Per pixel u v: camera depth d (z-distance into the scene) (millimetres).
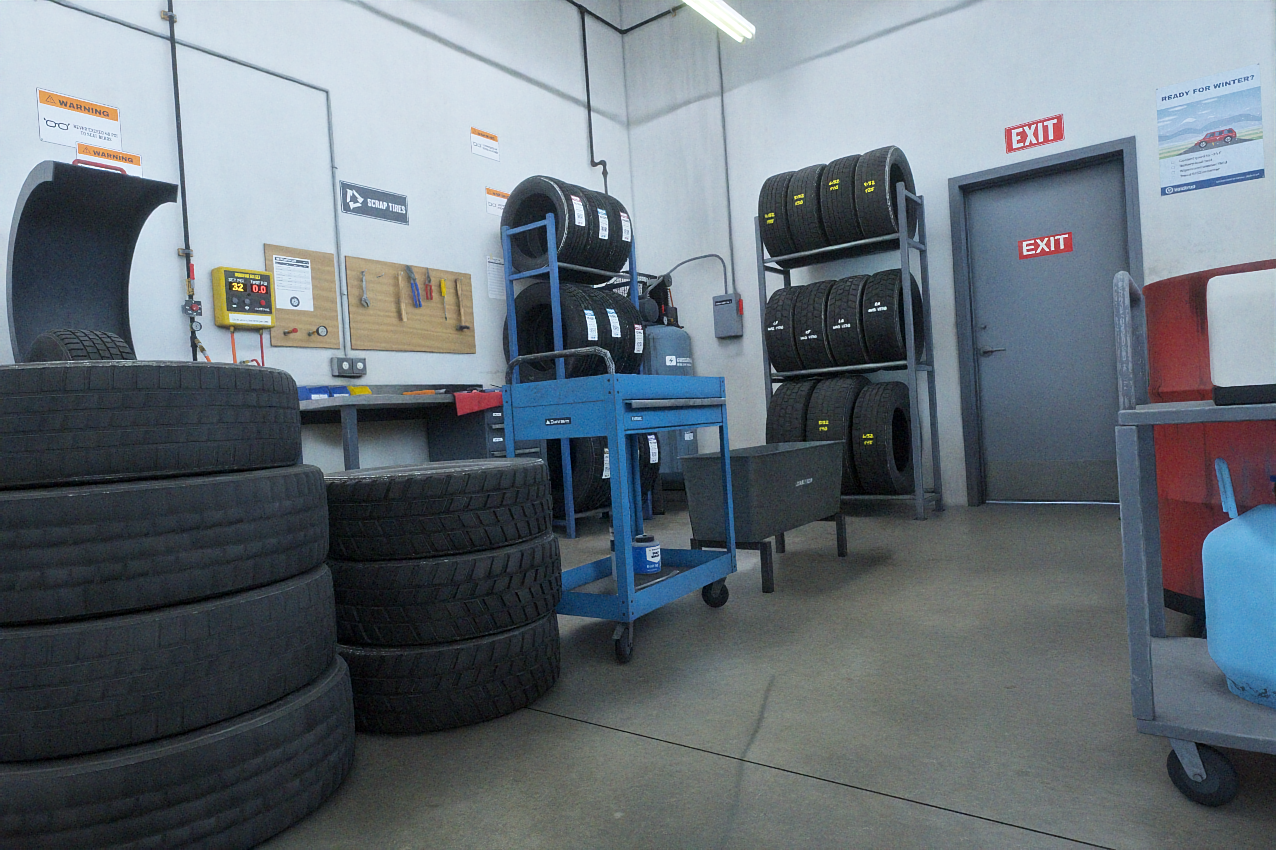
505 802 1434
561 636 2534
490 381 5058
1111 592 2633
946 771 1443
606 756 1603
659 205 6285
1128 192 4353
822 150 5433
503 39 5306
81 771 1185
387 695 1776
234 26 3802
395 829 1362
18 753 1182
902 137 5099
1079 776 1391
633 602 2202
